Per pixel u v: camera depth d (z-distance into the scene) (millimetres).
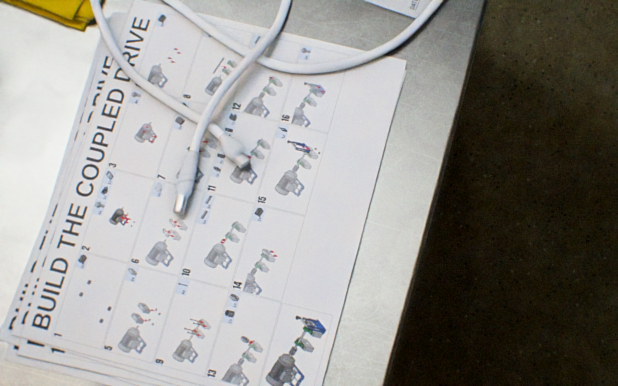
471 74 2052
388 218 1064
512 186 1993
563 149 2011
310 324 1034
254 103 1094
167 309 1038
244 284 1045
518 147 2013
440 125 1090
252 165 1077
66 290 1044
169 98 1089
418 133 1088
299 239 1056
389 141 1086
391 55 1111
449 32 1117
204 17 1120
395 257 1054
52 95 1101
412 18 1122
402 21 1121
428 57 1110
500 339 1917
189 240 1056
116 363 1025
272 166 1076
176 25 1118
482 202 1985
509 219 1976
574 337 1917
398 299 1043
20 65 1110
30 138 1089
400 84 1099
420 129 1089
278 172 1074
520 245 1963
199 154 1080
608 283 1943
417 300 1937
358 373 1024
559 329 1921
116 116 1091
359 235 1057
